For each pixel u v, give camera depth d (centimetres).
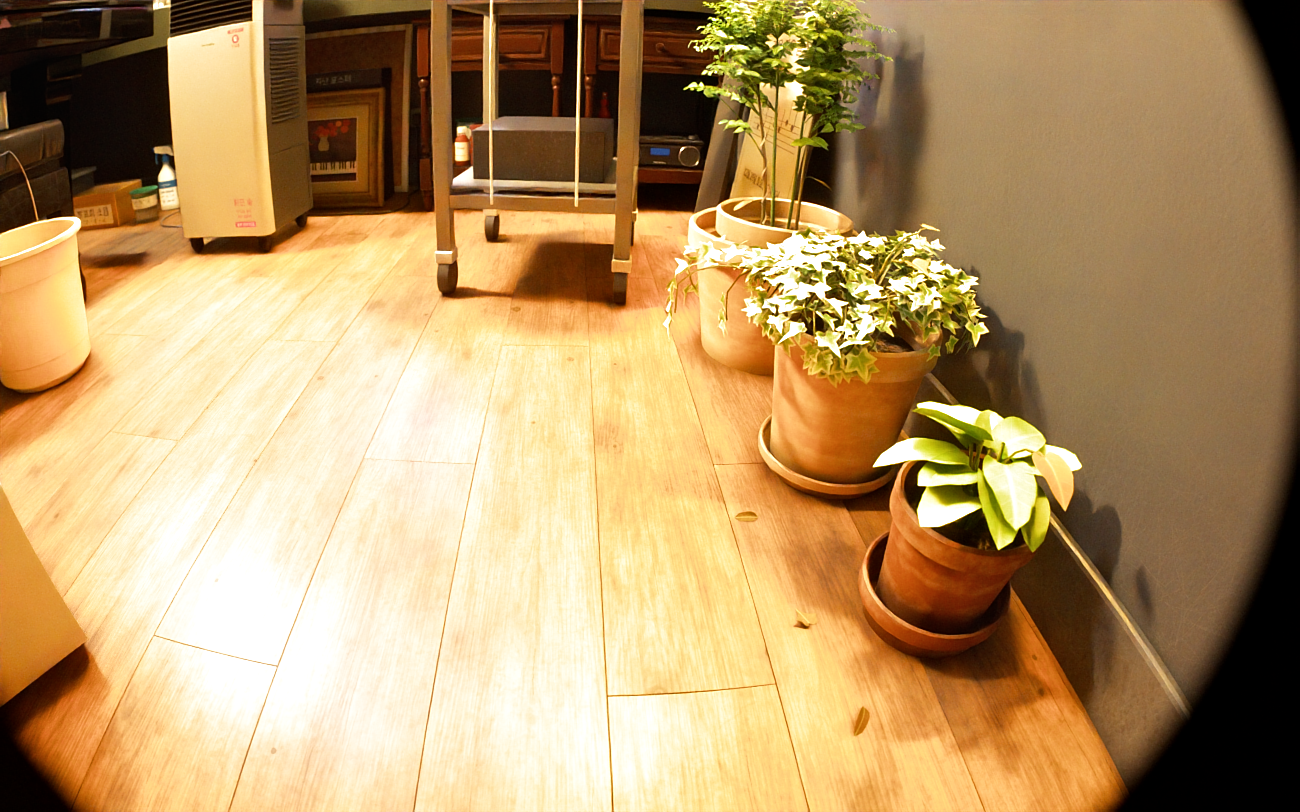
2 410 74.1
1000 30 57.7
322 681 44.9
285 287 129.5
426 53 169.4
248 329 109.3
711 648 51.2
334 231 169.6
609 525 67.1
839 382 59.1
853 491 68.5
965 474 44.5
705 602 56.5
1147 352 39.0
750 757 40.1
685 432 84.2
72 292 85.1
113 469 66.8
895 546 49.7
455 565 60.5
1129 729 30.1
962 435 49.3
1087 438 46.5
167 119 209.2
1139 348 40.1
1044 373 54.3
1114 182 42.7
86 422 75.6
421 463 76.0
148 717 36.3
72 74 129.3
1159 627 31.8
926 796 33.7
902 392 64.2
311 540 61.4
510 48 169.9
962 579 43.3
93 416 77.3
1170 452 35.0
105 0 108.8
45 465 64.3
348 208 194.1
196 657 44.0
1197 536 30.1
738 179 152.8
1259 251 25.8
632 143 112.5
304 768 36.4
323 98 185.1
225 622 48.8
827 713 43.3
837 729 41.6
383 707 43.4
